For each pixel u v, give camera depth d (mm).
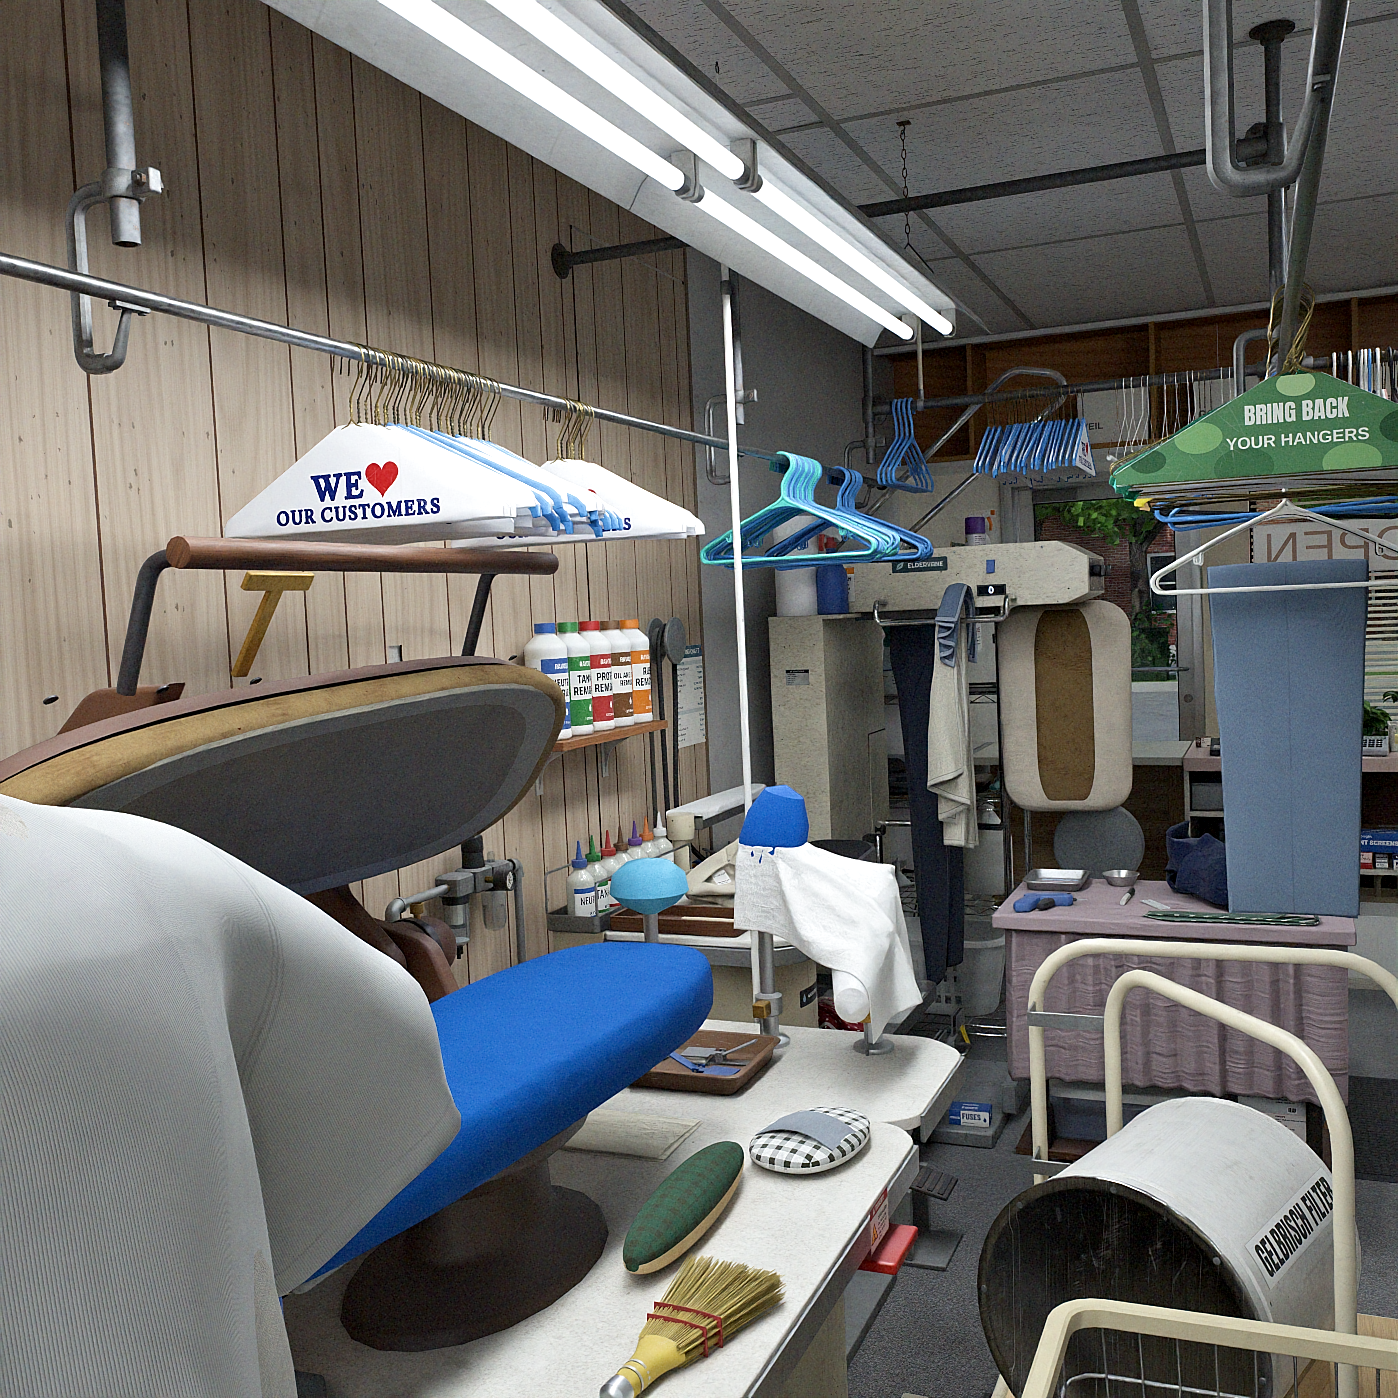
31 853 433
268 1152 620
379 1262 1513
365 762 1603
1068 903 3215
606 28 1472
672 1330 1358
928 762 3664
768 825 2321
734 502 2489
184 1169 408
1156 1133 1952
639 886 2401
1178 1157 1862
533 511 1661
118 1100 392
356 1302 1459
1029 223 3602
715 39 2361
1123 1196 1755
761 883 2336
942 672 3652
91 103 1823
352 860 1707
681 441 3580
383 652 2387
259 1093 602
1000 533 7522
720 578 3807
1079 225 3647
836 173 3121
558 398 2138
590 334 3122
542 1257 1514
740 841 2361
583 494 1788
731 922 2588
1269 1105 3076
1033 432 3543
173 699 1413
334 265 2284
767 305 4196
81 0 1811
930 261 3955
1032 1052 2337
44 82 1754
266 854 1527
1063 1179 1808
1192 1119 1998
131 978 419
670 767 3477
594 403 3133
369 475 1670
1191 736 7382
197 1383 394
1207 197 3443
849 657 4056
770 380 4208
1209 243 3900
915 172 3134
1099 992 3119
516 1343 1399
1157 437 4906
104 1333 373
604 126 1632
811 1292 1478
